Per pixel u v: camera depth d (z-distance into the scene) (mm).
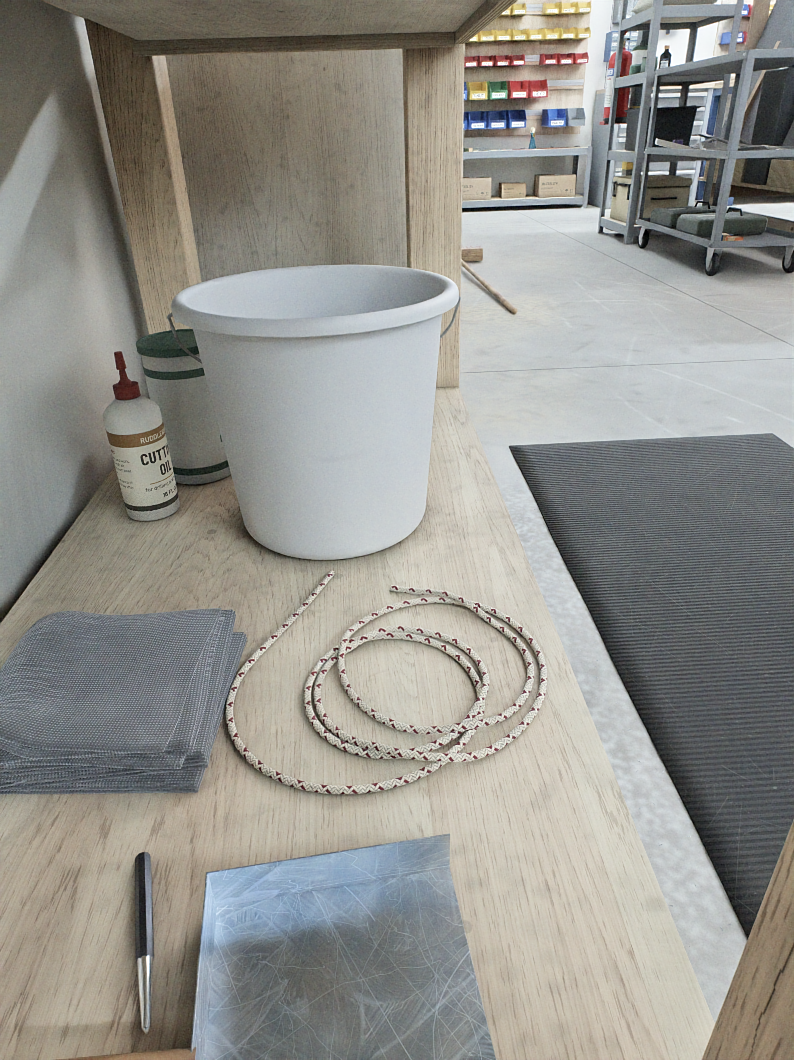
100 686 568
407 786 512
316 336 628
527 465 1457
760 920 154
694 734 804
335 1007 382
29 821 495
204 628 625
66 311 968
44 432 884
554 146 6139
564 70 5845
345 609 704
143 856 457
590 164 5842
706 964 588
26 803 508
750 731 805
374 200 1382
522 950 407
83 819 495
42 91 929
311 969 400
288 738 556
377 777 520
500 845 467
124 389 811
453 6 796
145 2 715
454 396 1258
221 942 415
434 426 1133
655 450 1505
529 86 5712
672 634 962
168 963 407
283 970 400
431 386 745
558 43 5749
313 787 506
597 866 452
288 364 644
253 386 668
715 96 5950
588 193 6278
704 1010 377
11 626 695
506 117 5882
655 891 436
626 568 1108
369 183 1367
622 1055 360
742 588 1052
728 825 699
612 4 5656
